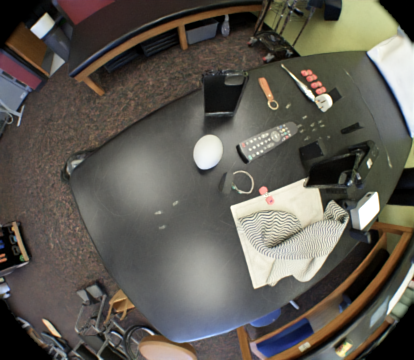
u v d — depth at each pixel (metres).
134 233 0.352
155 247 0.349
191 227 0.353
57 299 0.981
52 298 0.976
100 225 0.353
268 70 0.392
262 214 0.332
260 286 0.338
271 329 0.989
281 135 0.352
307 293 1.025
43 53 1.013
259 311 0.331
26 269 0.998
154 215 0.356
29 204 1.099
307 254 0.322
